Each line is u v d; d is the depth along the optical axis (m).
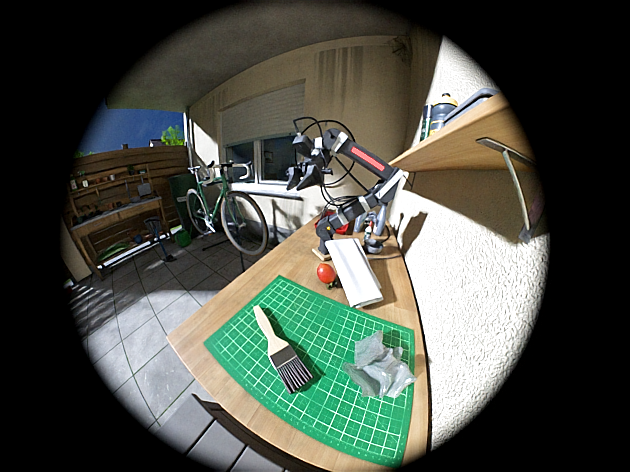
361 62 0.702
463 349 0.137
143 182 1.539
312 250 0.605
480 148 0.099
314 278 0.459
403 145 0.918
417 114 0.584
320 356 0.238
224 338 0.251
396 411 0.128
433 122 0.224
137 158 1.315
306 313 0.335
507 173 0.105
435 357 0.196
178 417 0.139
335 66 0.801
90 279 0.815
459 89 0.180
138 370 0.421
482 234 0.173
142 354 0.525
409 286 0.421
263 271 0.475
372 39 0.538
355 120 0.996
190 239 2.017
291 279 0.449
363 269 0.383
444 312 0.234
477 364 0.094
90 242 0.864
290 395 0.170
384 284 0.435
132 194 1.418
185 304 1.028
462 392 0.088
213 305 0.326
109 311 0.653
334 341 0.268
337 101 0.971
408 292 0.396
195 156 2.146
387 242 0.725
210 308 0.316
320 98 1.012
